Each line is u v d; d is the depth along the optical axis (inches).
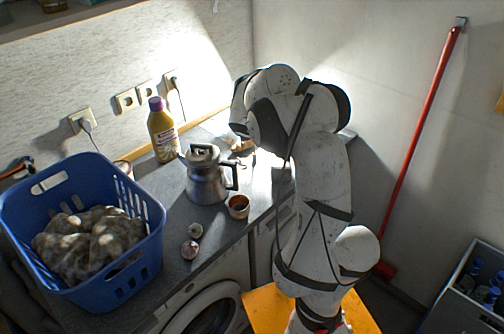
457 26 41.44
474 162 48.47
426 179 55.36
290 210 55.00
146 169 54.60
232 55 64.81
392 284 74.62
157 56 53.39
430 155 52.72
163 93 57.39
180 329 47.03
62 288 36.22
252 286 64.66
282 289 29.10
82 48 44.87
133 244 39.23
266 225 52.89
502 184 47.28
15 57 39.99
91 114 49.62
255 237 53.31
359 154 62.61
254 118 26.12
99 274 31.65
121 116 53.64
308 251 27.92
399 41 47.30
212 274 50.12
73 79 45.84
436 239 60.07
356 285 78.03
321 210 25.83
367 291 76.95
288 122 25.73
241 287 59.85
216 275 51.16
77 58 44.99
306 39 58.01
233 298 55.54
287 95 26.59
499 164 46.22
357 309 41.28
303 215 27.47
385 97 53.11
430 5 42.43
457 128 47.74
